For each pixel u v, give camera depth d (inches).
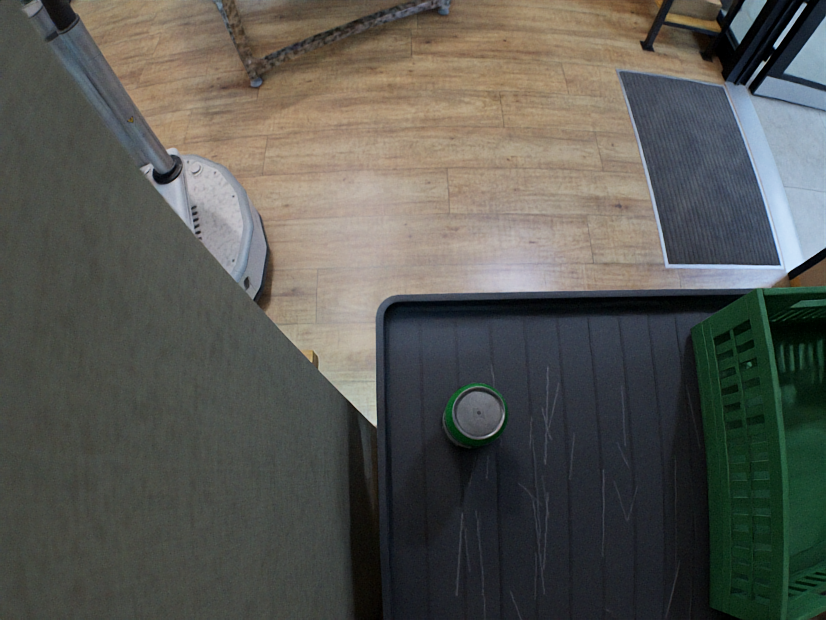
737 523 20.57
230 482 9.05
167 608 5.69
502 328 26.50
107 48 78.10
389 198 67.98
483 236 66.60
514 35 77.92
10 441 3.31
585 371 25.90
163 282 6.78
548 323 26.62
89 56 29.81
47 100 3.76
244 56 66.47
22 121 3.43
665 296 26.31
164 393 6.67
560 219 67.61
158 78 74.96
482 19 78.95
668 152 71.53
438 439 24.80
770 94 75.58
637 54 77.98
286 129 71.25
